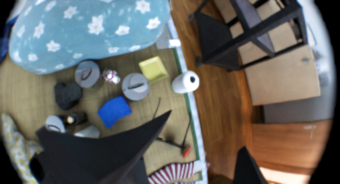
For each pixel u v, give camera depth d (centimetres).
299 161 46.9
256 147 124.9
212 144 103.3
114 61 37.5
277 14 29.1
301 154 47.3
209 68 119.0
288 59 72.9
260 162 116.8
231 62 107.5
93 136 26.4
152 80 40.3
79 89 28.8
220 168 102.0
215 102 113.4
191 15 115.4
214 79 118.7
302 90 58.9
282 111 108.6
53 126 19.9
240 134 121.4
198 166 39.9
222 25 117.7
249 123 132.2
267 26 37.2
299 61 58.9
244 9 58.7
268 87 105.9
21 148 11.1
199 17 104.3
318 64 38.3
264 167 107.1
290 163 60.8
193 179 38.7
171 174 35.6
